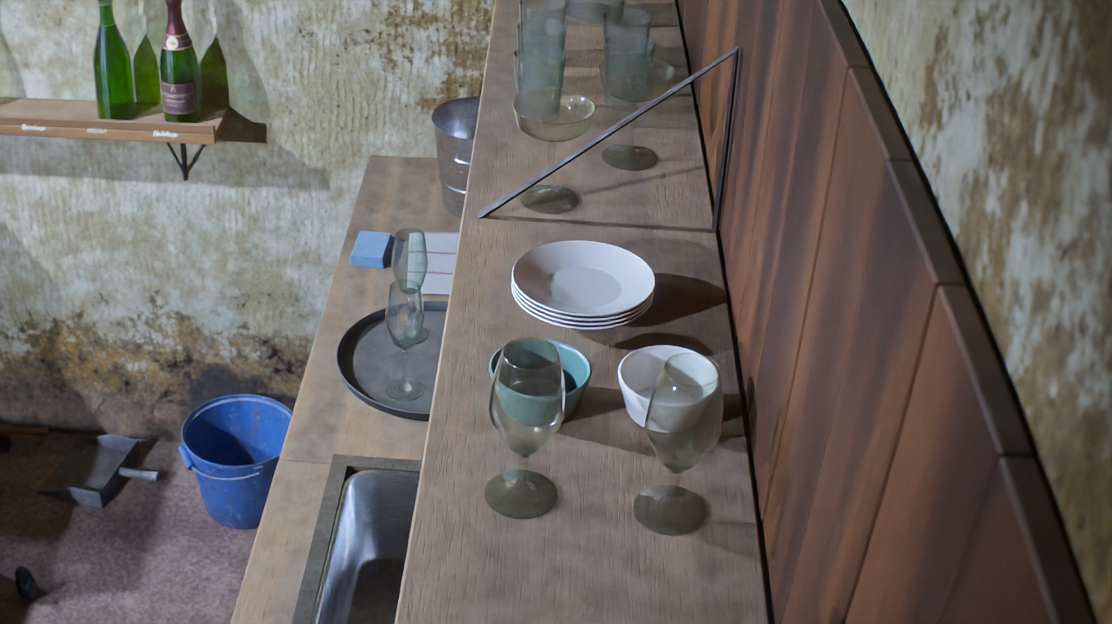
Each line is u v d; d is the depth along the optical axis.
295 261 3.272
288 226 3.226
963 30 0.708
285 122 3.092
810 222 1.013
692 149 1.726
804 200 1.042
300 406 2.280
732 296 1.409
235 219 3.238
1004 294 0.615
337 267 2.664
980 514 0.561
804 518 0.950
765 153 1.252
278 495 2.083
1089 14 0.525
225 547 3.254
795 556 0.967
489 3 2.886
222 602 3.089
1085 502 0.485
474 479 1.181
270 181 3.172
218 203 3.222
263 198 3.198
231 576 3.166
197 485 3.457
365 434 2.213
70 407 3.610
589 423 1.246
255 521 3.295
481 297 1.435
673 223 1.563
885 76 0.881
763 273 1.225
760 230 1.257
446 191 2.814
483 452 1.213
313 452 2.174
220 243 3.278
